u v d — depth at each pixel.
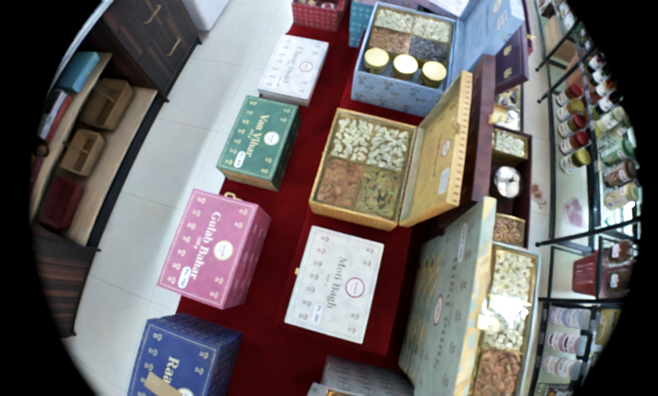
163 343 0.648
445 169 0.535
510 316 0.637
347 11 1.223
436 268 0.723
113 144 1.648
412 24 0.872
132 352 1.442
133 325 1.487
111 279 1.559
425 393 0.483
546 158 1.815
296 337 0.836
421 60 0.815
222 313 0.853
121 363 1.420
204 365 0.636
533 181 1.764
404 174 0.739
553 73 2.044
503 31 0.534
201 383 0.624
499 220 0.744
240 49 2.057
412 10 0.870
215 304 0.693
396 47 0.833
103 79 1.659
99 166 1.604
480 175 0.502
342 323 0.670
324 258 0.714
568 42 1.776
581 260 1.377
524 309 0.630
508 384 0.579
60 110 1.273
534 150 1.831
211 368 0.635
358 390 0.581
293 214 0.946
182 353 0.643
